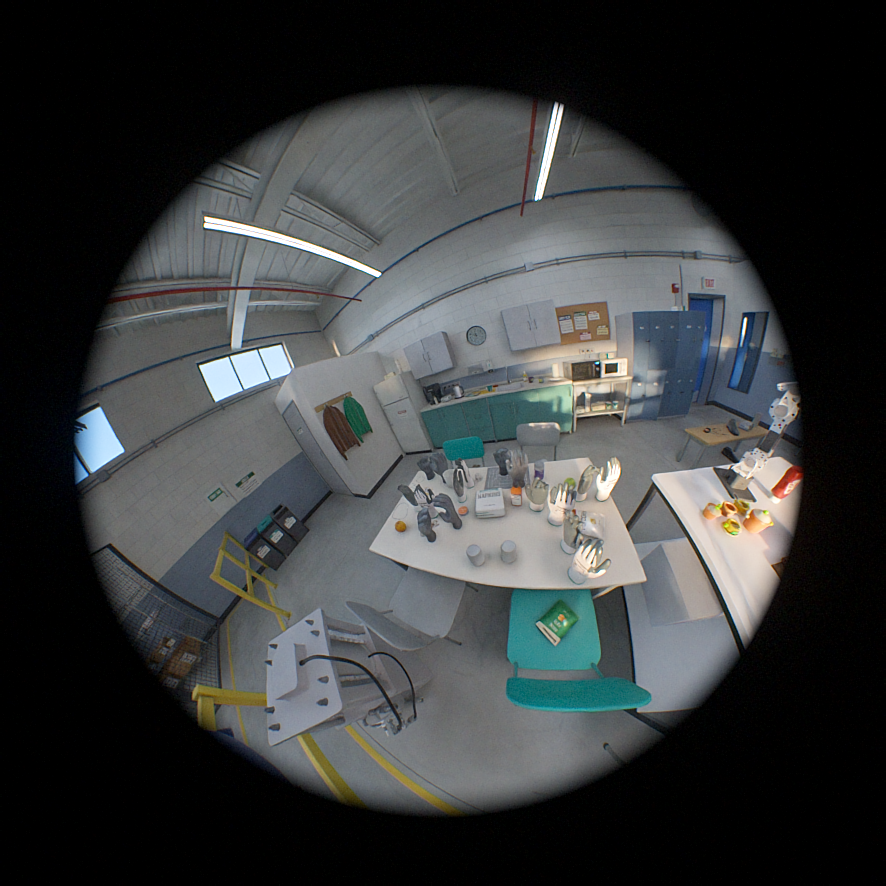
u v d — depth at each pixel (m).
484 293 1.872
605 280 1.028
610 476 0.509
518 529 0.679
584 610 0.391
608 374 1.538
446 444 1.594
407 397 2.813
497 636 0.657
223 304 0.730
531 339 1.846
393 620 0.915
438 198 0.943
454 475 0.853
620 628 0.346
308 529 2.280
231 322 1.052
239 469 1.603
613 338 1.452
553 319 1.558
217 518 1.150
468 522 0.828
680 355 0.766
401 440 3.375
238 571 1.193
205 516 0.990
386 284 2.134
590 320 1.481
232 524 1.343
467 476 0.981
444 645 0.689
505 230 1.128
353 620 0.933
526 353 2.219
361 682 0.282
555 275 1.323
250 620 0.781
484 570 0.573
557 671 0.341
